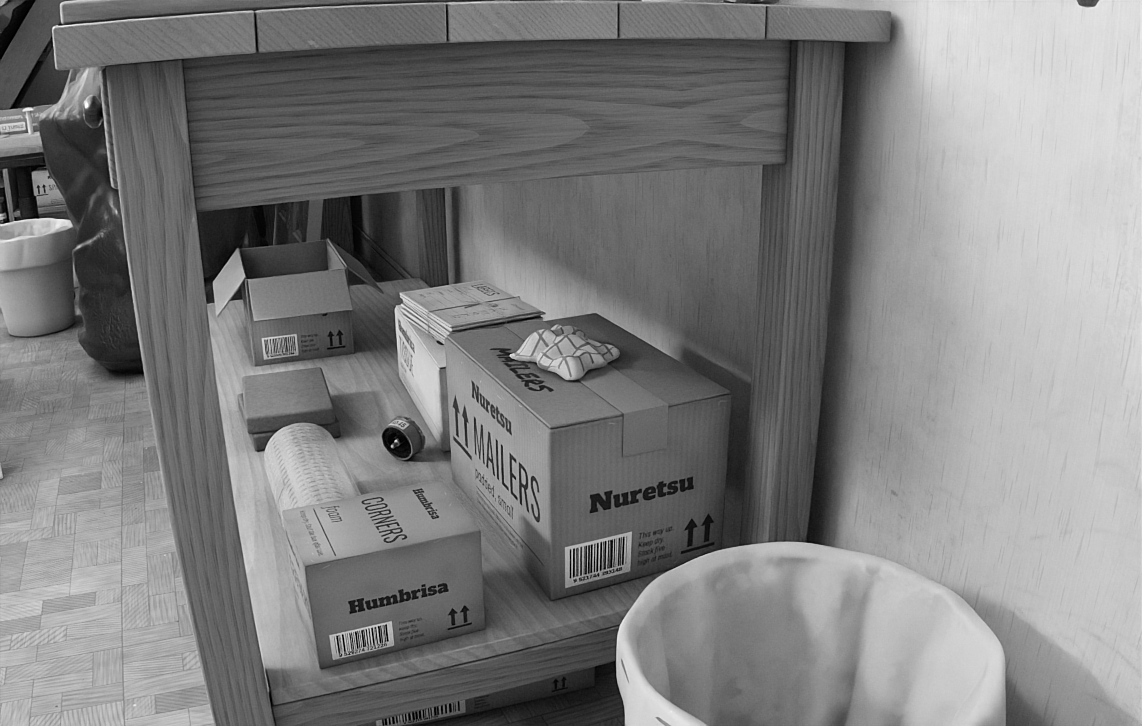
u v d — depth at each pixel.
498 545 1.057
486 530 1.088
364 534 0.862
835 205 0.866
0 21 2.537
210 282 2.072
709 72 0.789
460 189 2.036
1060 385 0.690
